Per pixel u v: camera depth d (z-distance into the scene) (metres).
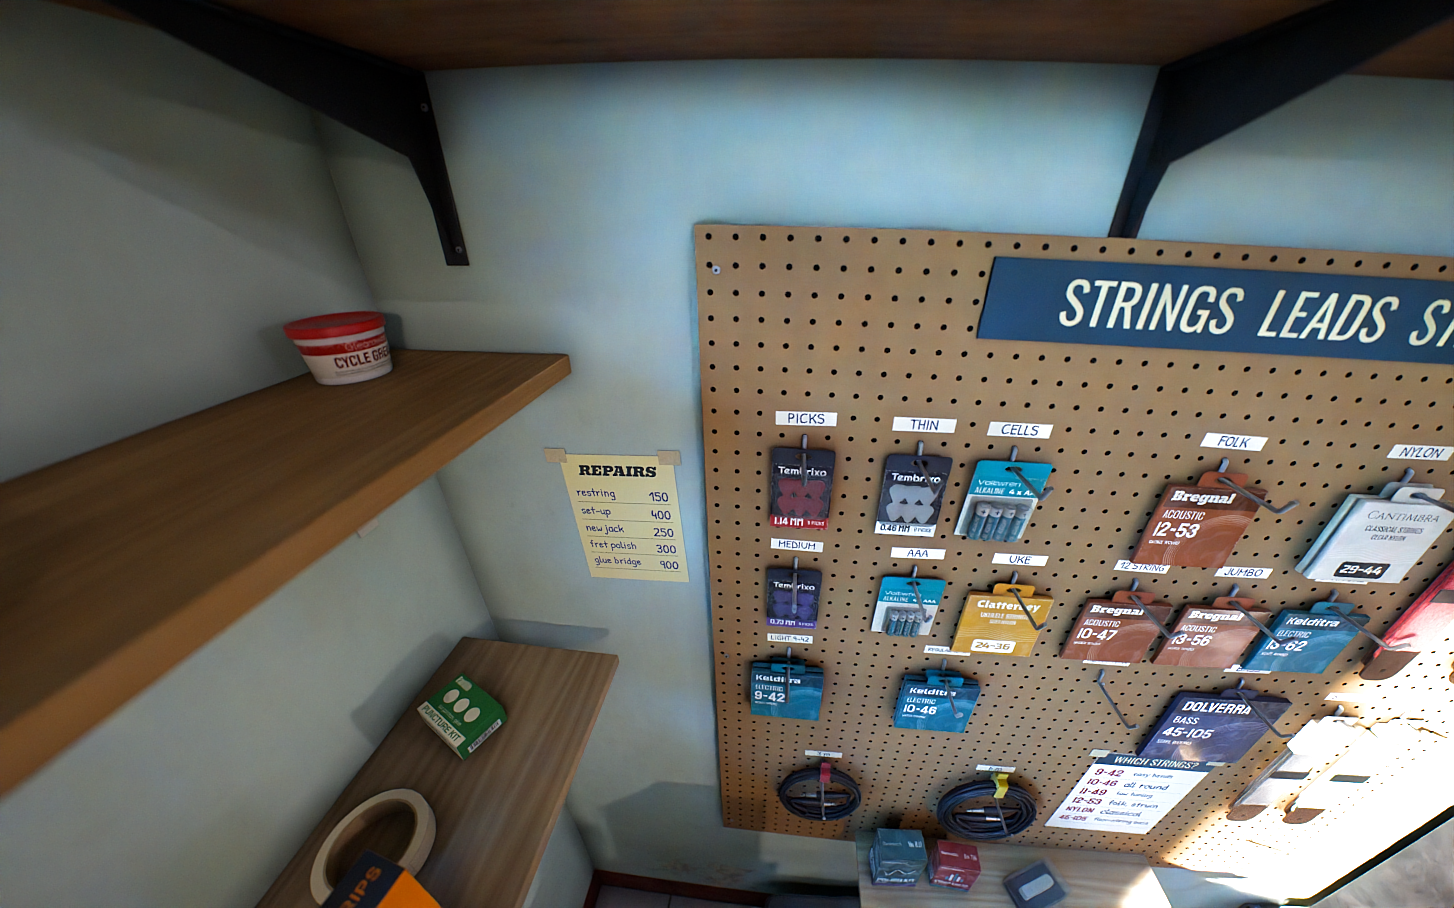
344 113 0.332
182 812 0.339
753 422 0.497
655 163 0.408
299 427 0.319
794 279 0.424
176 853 0.335
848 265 0.413
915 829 0.892
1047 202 0.392
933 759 0.767
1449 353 0.389
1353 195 0.363
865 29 0.297
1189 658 0.583
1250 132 0.352
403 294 0.489
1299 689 0.613
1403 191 0.358
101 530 0.212
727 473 0.531
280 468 0.268
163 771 0.328
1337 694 0.611
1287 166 0.360
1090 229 0.398
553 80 0.384
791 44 0.329
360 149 0.423
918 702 0.659
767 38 0.318
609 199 0.426
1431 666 0.572
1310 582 0.526
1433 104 0.329
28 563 0.190
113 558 0.195
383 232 0.459
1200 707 0.625
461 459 0.587
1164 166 0.348
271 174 0.384
